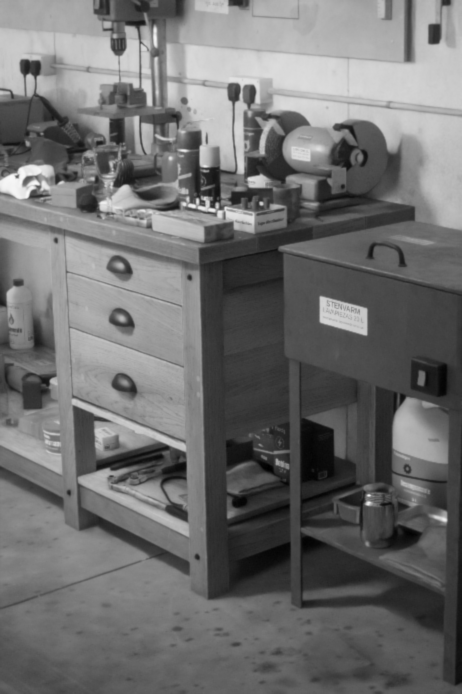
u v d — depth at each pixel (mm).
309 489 3949
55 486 4187
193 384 3559
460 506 3143
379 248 3368
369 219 3703
